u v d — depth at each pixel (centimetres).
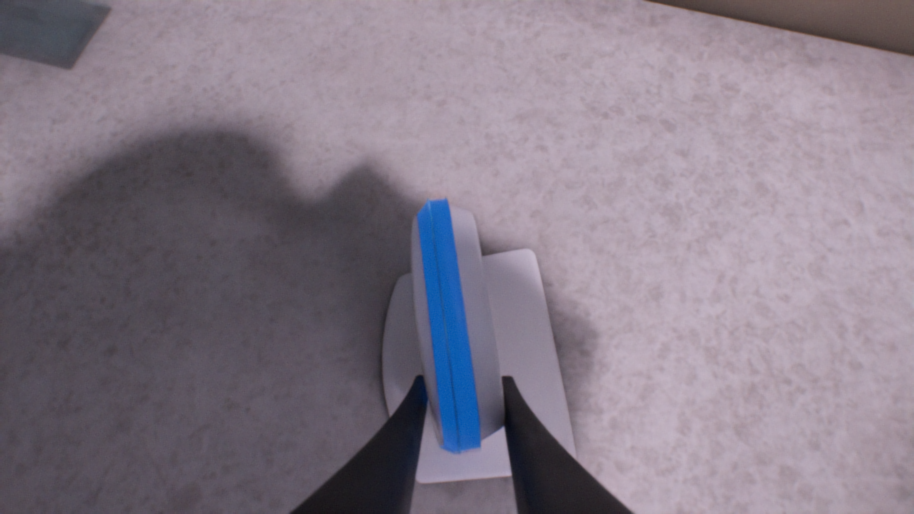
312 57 28.0
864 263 22.7
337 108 26.7
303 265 23.6
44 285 23.7
